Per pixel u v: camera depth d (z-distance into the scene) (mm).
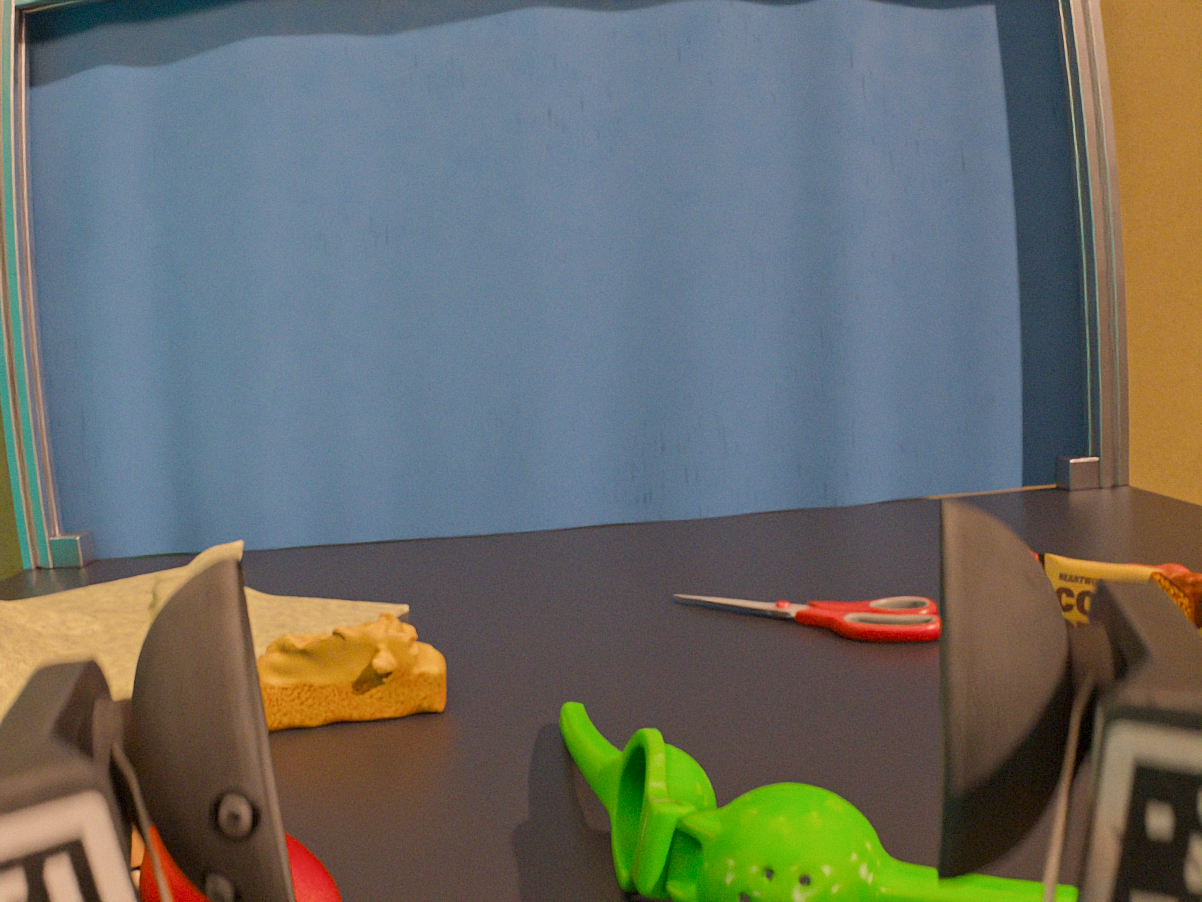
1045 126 1007
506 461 1019
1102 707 62
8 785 56
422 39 974
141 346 998
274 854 74
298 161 979
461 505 1025
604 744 395
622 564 847
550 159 987
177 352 1000
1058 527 842
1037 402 1043
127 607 771
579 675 568
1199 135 1124
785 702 500
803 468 1038
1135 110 1121
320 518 1023
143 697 79
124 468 1007
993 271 1022
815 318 1019
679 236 1001
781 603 650
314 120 975
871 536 878
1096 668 83
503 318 1003
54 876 56
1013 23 994
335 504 1022
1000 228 1018
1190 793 57
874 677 523
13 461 950
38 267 982
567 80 980
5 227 923
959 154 1011
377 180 990
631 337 1016
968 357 1034
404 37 974
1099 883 60
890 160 1006
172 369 1003
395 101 981
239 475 1009
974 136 1008
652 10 978
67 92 959
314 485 1019
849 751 432
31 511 966
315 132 977
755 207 1005
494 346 1007
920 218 1017
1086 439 1032
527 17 970
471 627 683
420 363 1010
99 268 979
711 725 478
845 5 981
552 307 1004
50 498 981
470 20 971
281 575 886
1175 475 1174
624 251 1007
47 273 983
